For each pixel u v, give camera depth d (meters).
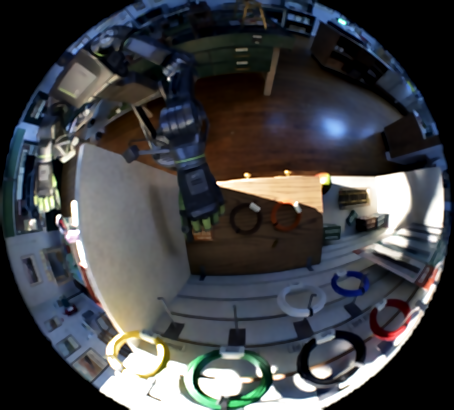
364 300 0.152
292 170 1.196
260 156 1.227
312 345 0.087
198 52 0.534
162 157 1.071
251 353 0.101
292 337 0.151
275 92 1.175
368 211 0.588
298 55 1.073
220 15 0.361
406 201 0.298
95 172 0.136
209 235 0.420
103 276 0.128
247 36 0.392
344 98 1.044
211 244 0.443
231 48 0.516
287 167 1.201
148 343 0.139
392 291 0.105
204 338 0.177
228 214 0.434
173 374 0.081
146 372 0.051
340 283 0.258
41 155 0.086
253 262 0.430
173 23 0.428
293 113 1.166
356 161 1.090
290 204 0.402
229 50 0.536
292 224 0.413
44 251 1.020
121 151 1.412
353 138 1.077
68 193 1.661
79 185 0.109
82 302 1.456
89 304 1.535
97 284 0.112
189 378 0.059
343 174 1.124
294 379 0.057
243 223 0.430
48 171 0.125
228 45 0.484
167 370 0.086
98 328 1.014
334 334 0.087
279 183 0.414
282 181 0.413
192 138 0.206
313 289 0.215
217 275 0.451
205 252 0.446
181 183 0.231
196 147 0.208
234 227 0.419
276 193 0.416
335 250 0.476
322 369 0.054
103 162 0.150
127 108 1.127
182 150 0.201
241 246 0.433
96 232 0.135
